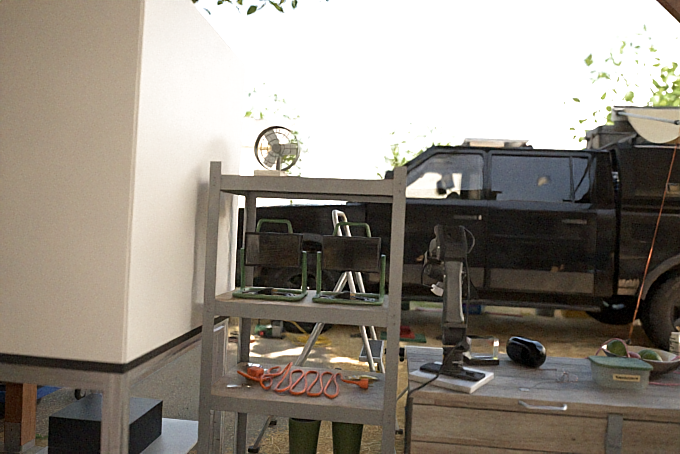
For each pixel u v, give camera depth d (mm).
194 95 1529
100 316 1186
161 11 1283
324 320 1530
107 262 1187
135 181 1194
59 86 1208
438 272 1822
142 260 1246
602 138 5674
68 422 1651
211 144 1695
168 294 1406
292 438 1756
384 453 1497
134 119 1188
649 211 4541
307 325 4904
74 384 1206
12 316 1208
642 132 4251
